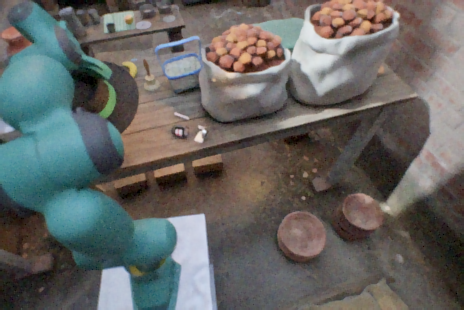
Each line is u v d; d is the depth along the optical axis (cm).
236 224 194.6
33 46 64.1
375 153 201.1
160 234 64.1
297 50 115.7
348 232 172.7
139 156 109.4
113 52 319.7
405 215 186.9
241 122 119.0
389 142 185.1
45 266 173.7
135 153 110.4
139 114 123.0
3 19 245.5
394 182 189.3
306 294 167.7
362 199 175.3
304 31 105.4
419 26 144.7
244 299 166.7
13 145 39.3
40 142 39.2
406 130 169.1
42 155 38.6
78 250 45.1
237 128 117.1
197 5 381.1
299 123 118.0
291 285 170.8
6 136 109.7
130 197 208.8
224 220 196.5
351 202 176.1
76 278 175.7
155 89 132.1
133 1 351.6
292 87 123.0
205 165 210.4
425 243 176.1
